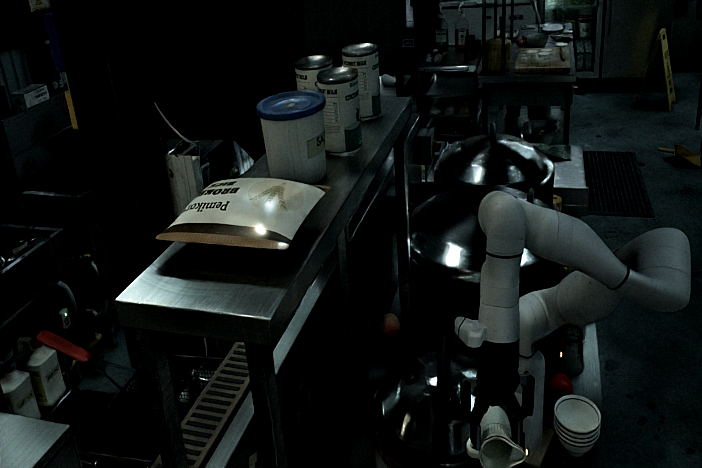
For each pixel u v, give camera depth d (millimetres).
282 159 940
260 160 1079
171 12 1498
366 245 1842
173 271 778
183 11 1487
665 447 2624
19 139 3387
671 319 3341
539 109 5408
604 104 6405
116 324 3808
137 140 1503
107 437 1555
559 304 1287
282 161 942
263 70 1474
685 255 1035
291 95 1004
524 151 2129
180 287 743
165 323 719
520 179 2032
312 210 889
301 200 811
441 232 1613
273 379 723
